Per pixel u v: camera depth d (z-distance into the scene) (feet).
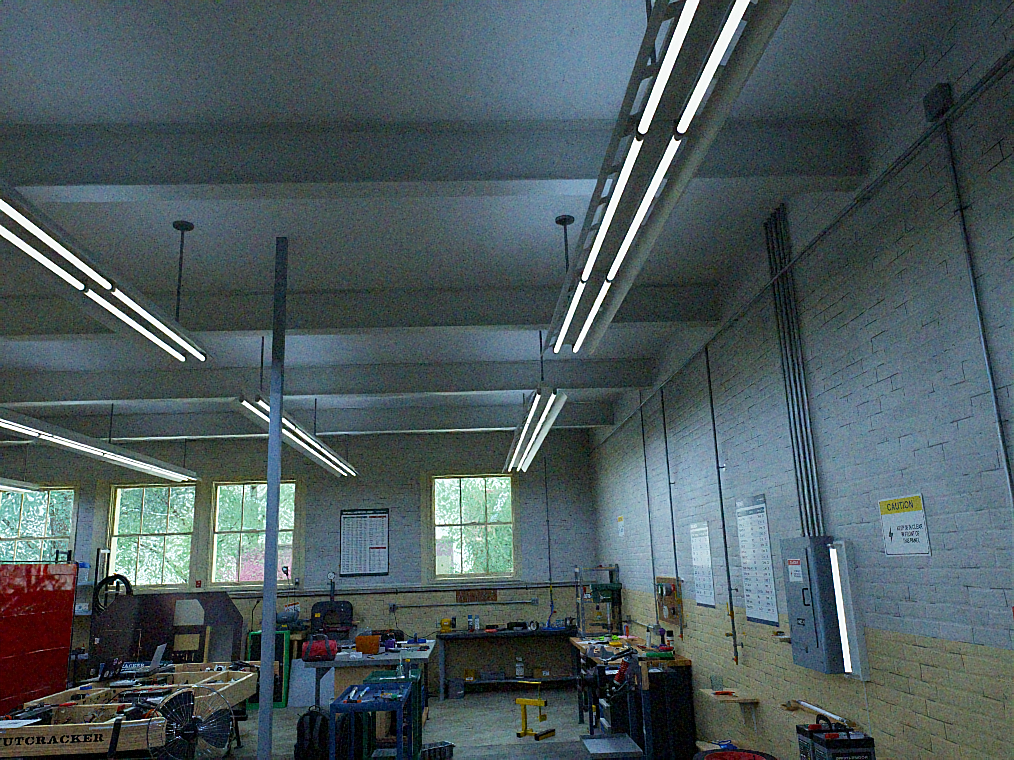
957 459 9.647
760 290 15.439
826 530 13.254
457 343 23.137
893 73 10.766
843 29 9.823
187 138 11.543
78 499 37.647
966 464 9.475
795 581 13.529
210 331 17.899
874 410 11.593
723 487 18.597
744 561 17.243
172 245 15.566
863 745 10.122
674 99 7.299
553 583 37.627
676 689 21.590
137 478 38.039
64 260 10.504
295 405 31.023
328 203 14.011
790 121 11.799
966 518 9.499
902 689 11.013
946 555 9.917
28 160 11.363
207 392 24.904
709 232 15.836
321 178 11.474
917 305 10.424
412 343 22.975
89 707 20.299
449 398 30.714
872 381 11.630
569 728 27.483
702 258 17.203
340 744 23.148
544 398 20.421
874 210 11.458
